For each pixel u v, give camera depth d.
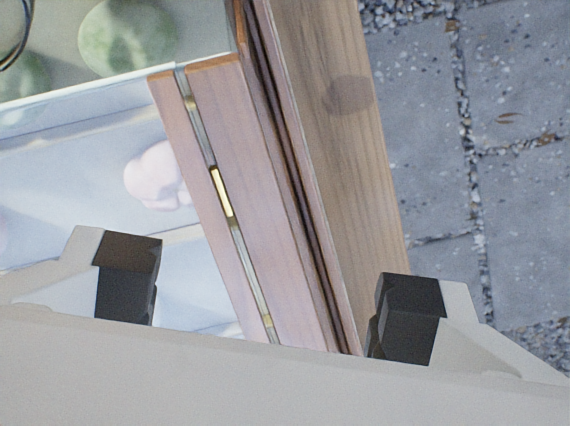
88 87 0.501
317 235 0.762
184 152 0.527
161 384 0.126
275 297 0.610
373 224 0.812
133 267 0.173
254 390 0.128
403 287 0.182
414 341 0.176
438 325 0.174
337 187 0.782
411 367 0.140
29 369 0.124
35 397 0.120
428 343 0.176
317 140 0.749
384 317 0.177
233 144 0.530
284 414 0.125
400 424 0.127
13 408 0.117
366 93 0.726
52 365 0.126
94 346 0.131
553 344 2.384
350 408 0.128
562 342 2.377
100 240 0.180
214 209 0.555
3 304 0.152
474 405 0.133
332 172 0.771
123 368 0.128
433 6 1.737
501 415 0.132
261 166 0.542
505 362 0.162
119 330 0.136
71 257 0.172
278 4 0.670
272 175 0.547
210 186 0.544
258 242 0.579
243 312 0.613
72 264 0.170
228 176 0.544
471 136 1.930
